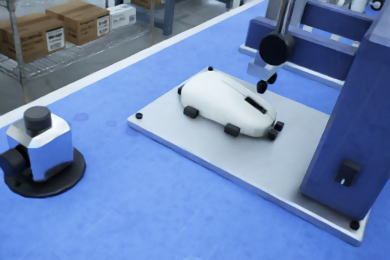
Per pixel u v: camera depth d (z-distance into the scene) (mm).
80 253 261
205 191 329
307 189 317
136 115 386
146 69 508
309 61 278
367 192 286
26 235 267
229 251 280
